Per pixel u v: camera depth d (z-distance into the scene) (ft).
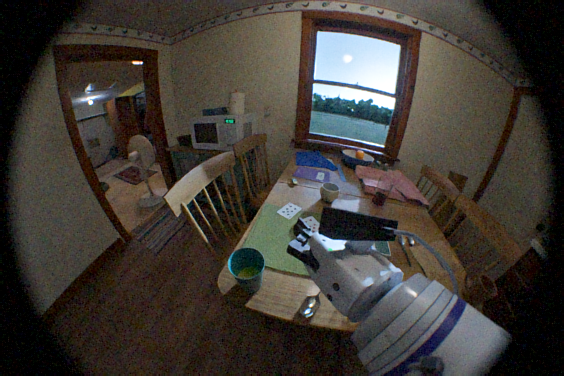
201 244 4.109
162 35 2.802
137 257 3.202
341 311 0.354
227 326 2.288
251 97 3.909
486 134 1.978
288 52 3.003
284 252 1.390
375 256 0.488
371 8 1.760
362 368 1.483
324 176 2.896
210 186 4.919
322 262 0.474
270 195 2.256
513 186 1.358
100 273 2.300
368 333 0.233
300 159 3.668
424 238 1.470
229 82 3.793
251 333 2.227
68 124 1.346
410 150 3.327
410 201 2.235
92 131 8.174
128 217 4.535
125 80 5.756
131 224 4.257
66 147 1.448
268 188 4.347
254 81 3.635
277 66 3.275
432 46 1.696
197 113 4.598
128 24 1.561
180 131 5.198
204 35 3.036
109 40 1.414
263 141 4.000
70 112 1.305
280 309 0.924
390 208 2.067
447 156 2.917
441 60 1.777
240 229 2.868
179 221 4.793
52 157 1.130
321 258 0.485
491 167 2.176
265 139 4.066
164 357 1.393
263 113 4.084
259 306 0.936
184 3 1.725
